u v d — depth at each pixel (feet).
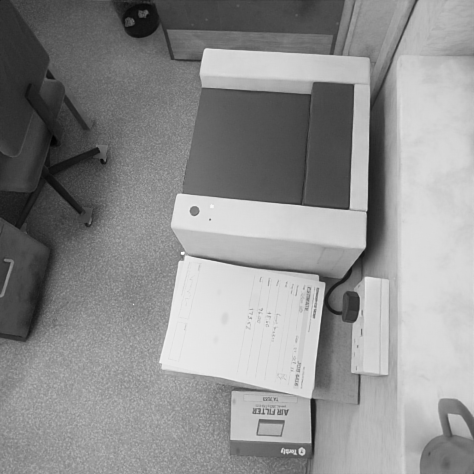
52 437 4.937
